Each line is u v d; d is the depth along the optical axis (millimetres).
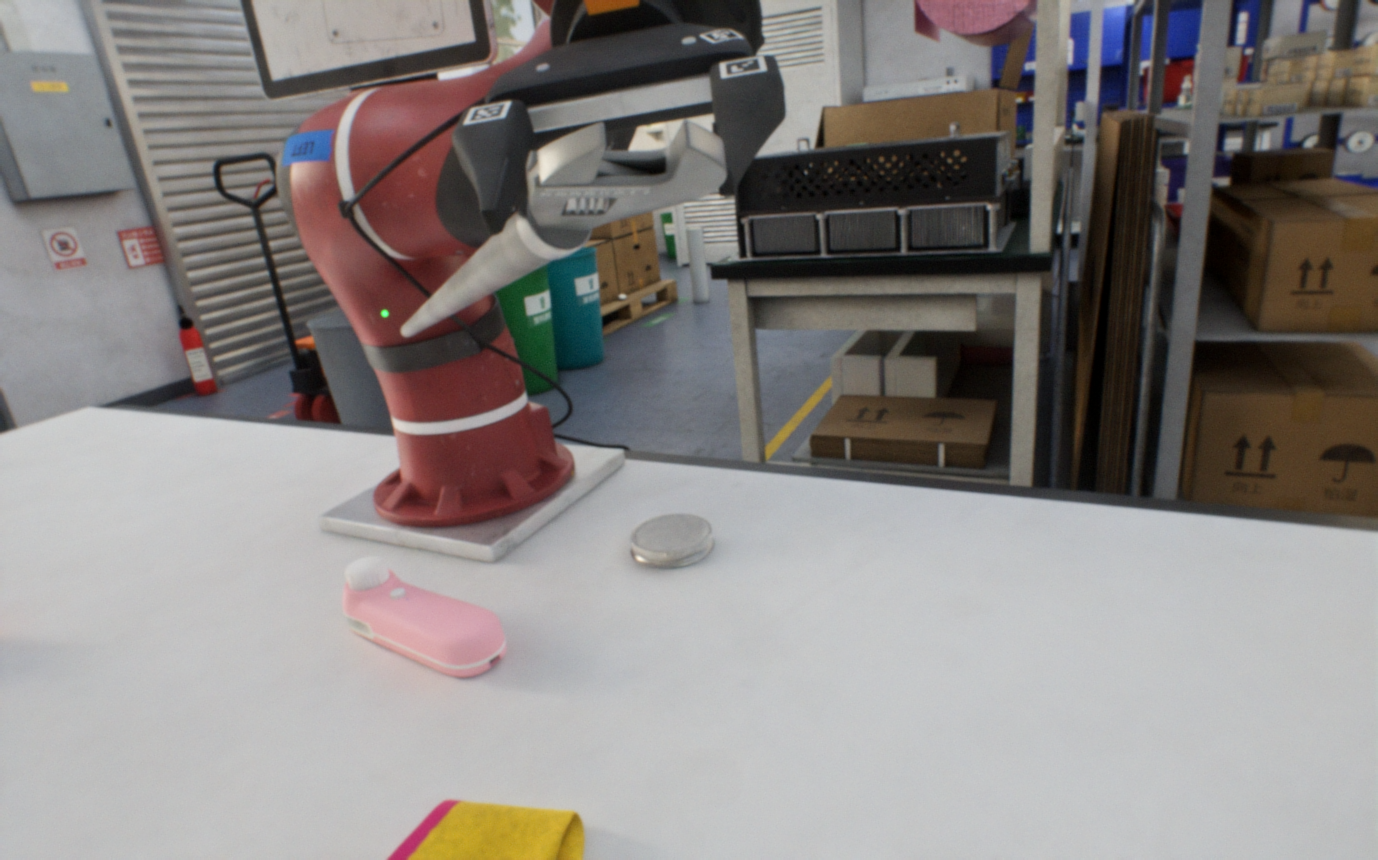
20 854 431
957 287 1792
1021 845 371
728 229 6728
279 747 492
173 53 4265
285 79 703
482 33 624
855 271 1854
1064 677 477
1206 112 1473
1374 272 1496
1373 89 1421
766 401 3232
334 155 575
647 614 592
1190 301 1594
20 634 662
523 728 487
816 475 804
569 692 515
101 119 3836
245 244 4686
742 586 615
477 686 531
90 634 649
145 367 4257
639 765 447
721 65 304
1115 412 1835
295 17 677
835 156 1814
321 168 582
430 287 701
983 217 1735
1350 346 1863
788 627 558
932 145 1717
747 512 735
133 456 1106
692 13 379
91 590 725
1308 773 392
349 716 514
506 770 454
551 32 384
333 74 684
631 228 5111
